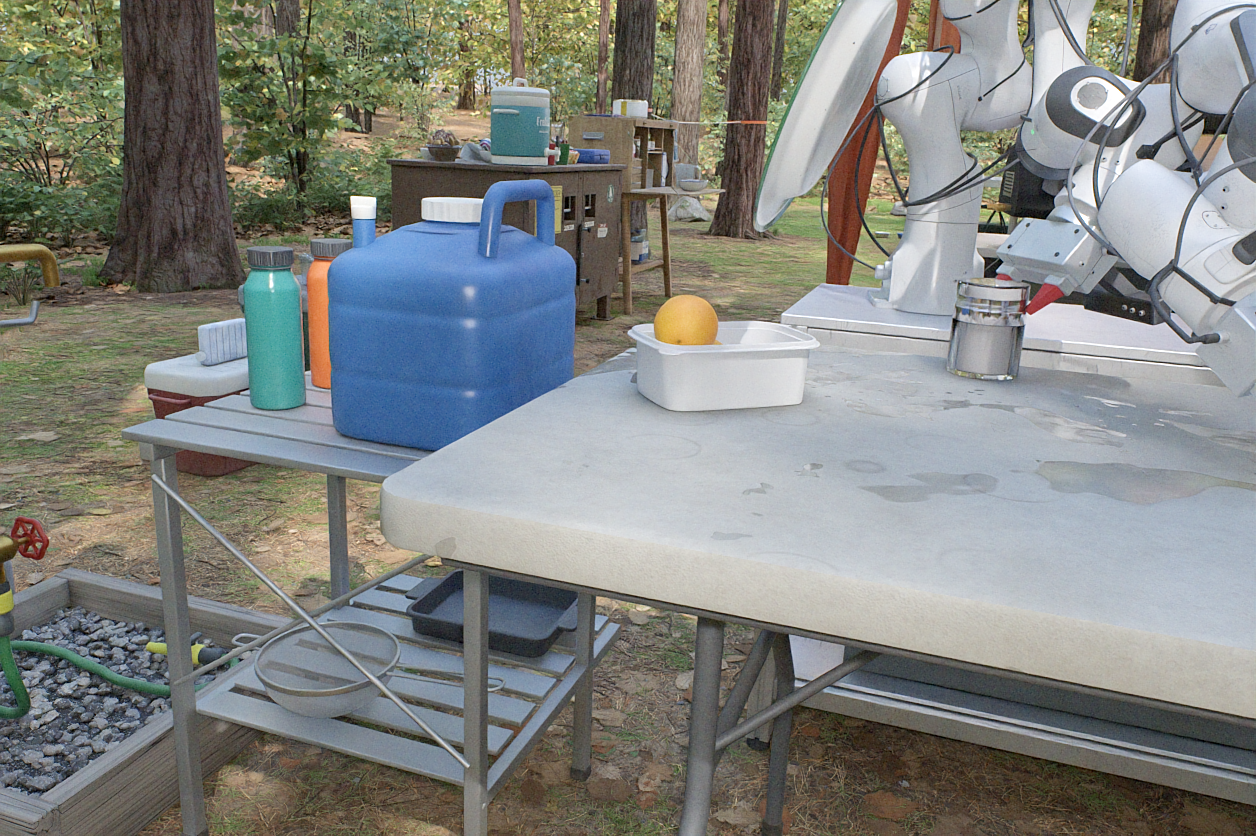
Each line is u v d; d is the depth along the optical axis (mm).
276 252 1314
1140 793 1631
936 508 750
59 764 1482
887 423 978
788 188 787
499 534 707
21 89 5350
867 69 793
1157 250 945
